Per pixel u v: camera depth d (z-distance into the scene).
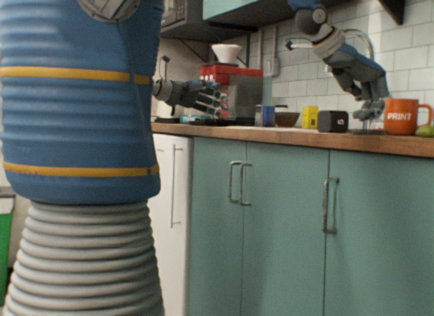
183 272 2.196
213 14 2.626
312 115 2.280
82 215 1.337
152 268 1.441
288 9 2.414
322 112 1.434
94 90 1.241
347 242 1.341
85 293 1.314
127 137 1.280
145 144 1.315
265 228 1.678
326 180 1.354
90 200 1.296
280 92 2.690
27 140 1.262
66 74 1.225
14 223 3.000
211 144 2.020
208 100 2.226
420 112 1.915
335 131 1.413
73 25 1.234
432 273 1.118
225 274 1.915
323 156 1.423
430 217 1.120
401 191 1.187
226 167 1.912
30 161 1.273
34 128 1.251
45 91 1.235
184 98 2.155
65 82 1.228
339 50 1.420
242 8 2.420
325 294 1.418
